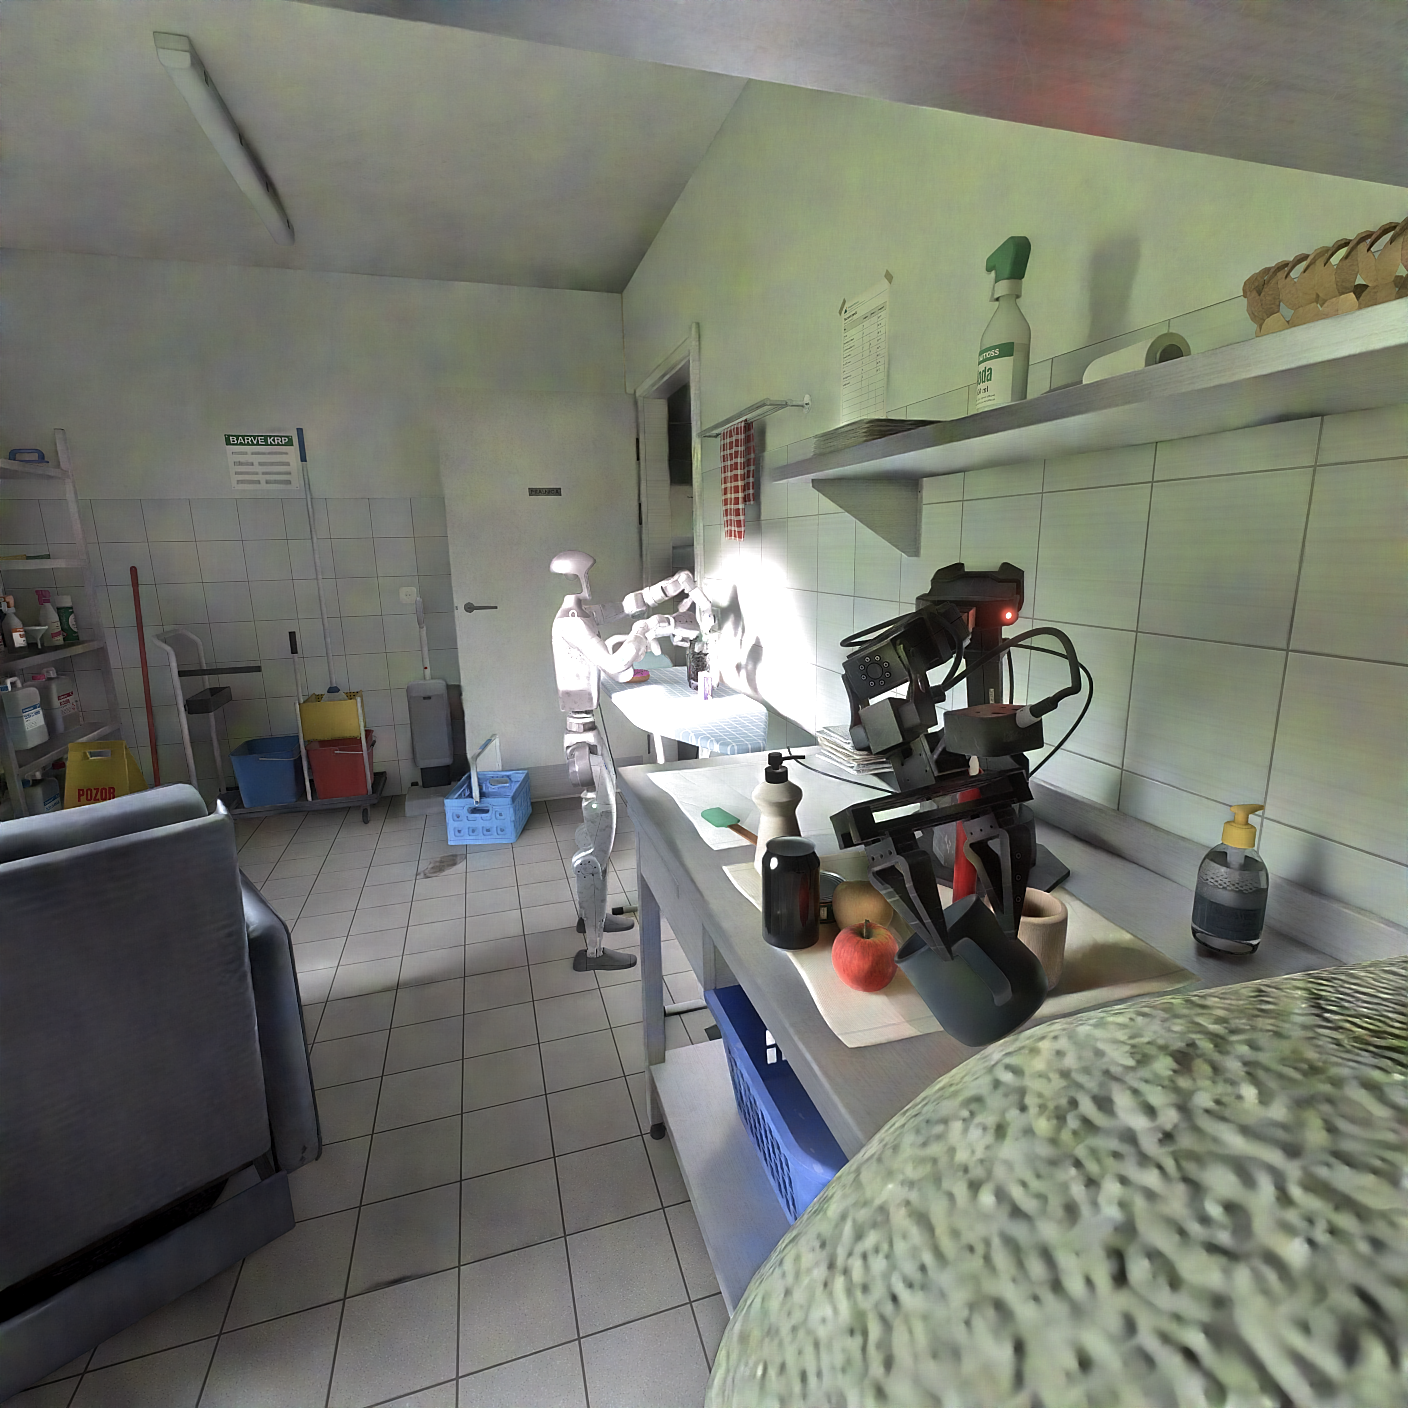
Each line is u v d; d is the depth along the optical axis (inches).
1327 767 31.35
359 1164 63.84
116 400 132.38
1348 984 3.79
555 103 87.15
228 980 46.60
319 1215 59.04
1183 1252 2.44
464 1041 79.46
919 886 19.00
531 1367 47.73
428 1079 73.89
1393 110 6.44
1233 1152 2.67
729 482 91.38
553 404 138.97
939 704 57.74
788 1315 3.15
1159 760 39.18
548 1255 55.24
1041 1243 2.66
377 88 83.56
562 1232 57.08
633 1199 59.80
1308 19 5.27
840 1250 3.16
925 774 20.11
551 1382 46.84
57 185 103.65
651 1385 46.55
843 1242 3.18
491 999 86.75
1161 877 38.62
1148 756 39.82
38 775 126.32
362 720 138.61
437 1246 56.16
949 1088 3.50
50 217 113.33
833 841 44.21
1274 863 33.82
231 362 136.27
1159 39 5.44
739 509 89.20
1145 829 39.37
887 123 58.53
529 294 148.56
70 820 41.78
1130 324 39.05
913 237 56.51
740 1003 60.46
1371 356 19.93
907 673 21.37
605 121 91.09
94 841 42.23
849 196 64.88
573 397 139.76
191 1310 51.82
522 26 5.16
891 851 19.45
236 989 47.18
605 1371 47.40
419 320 143.80
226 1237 52.36
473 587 141.24
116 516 135.51
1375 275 21.41
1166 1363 2.24
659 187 108.25
